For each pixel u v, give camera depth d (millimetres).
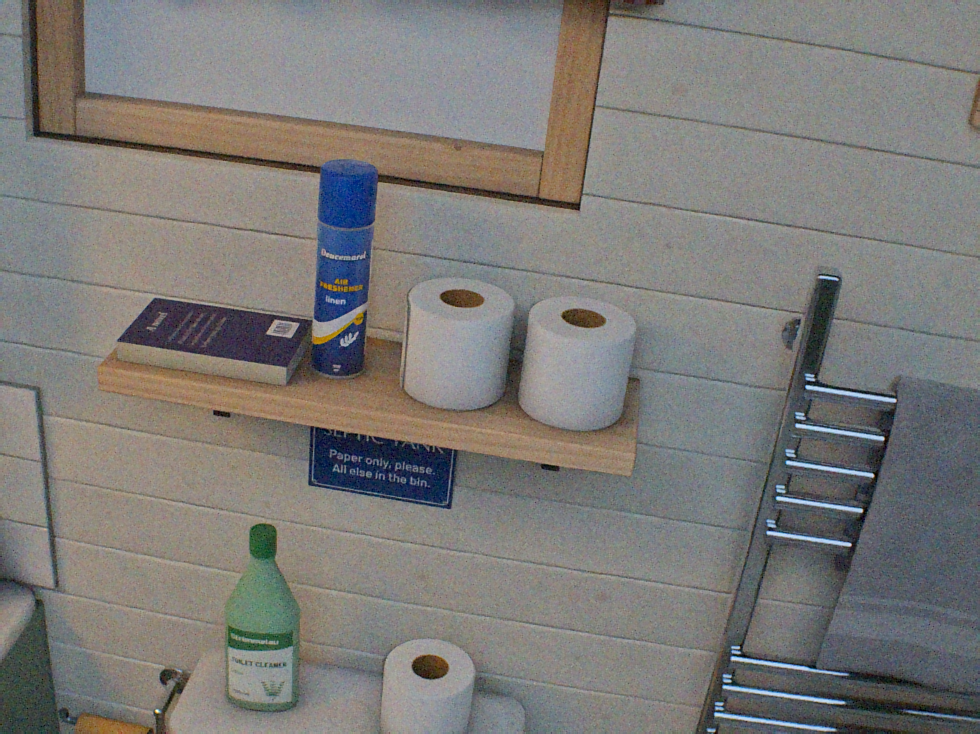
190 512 1445
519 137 1242
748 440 1300
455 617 1462
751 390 1273
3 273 1331
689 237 1206
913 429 1136
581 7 1146
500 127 1239
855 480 1194
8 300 1345
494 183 1238
